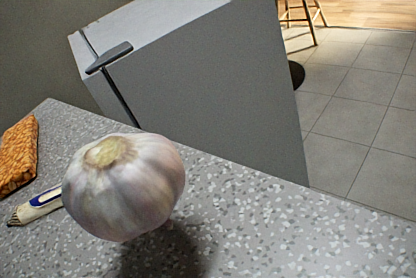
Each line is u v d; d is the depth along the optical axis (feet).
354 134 4.427
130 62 1.936
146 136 0.437
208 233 0.532
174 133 2.347
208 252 0.503
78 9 4.340
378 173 3.795
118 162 0.384
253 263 0.462
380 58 5.550
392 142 4.060
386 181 3.665
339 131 4.579
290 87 2.642
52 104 1.244
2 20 3.606
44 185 0.817
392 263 0.383
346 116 4.756
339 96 5.162
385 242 0.408
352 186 3.808
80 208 0.377
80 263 0.573
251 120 2.626
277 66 2.469
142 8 2.739
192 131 2.412
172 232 0.559
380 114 4.522
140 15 2.558
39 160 0.931
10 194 0.847
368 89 5.033
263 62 2.389
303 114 5.145
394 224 0.422
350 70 5.591
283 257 0.452
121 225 0.377
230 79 2.333
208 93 2.308
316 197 0.509
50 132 1.050
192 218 0.568
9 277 0.602
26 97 4.114
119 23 2.612
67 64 4.449
